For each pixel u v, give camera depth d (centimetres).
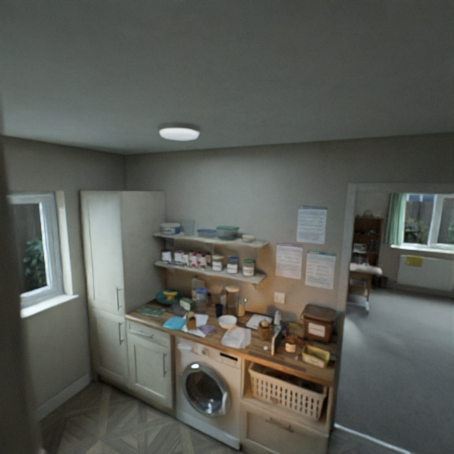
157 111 122.3
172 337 208.1
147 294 249.8
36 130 165.8
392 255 528.6
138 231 231.7
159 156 256.7
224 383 189.7
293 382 189.6
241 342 184.4
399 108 113.2
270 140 189.4
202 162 235.5
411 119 129.9
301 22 56.3
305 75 82.2
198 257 241.3
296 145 196.5
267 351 176.8
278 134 168.9
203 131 163.1
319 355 170.7
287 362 165.8
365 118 129.3
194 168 240.3
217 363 193.1
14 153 188.0
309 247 203.0
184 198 250.2
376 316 412.6
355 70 78.3
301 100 104.9
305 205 199.8
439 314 423.0
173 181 253.2
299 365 163.2
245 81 87.3
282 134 168.7
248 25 57.6
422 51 67.2
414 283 510.5
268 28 58.6
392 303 461.8
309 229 200.8
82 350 253.0
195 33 60.8
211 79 86.1
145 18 55.6
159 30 59.8
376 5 50.9
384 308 441.5
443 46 64.8
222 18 55.4
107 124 148.2
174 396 218.1
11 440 42.1
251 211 220.7
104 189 259.8
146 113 125.8
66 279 239.1
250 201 219.8
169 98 104.6
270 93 97.8
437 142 158.9
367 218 511.5
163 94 100.3
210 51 68.6
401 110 115.9
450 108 112.1
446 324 391.2
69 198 228.0
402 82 86.4
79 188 235.7
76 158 230.6
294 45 65.3
